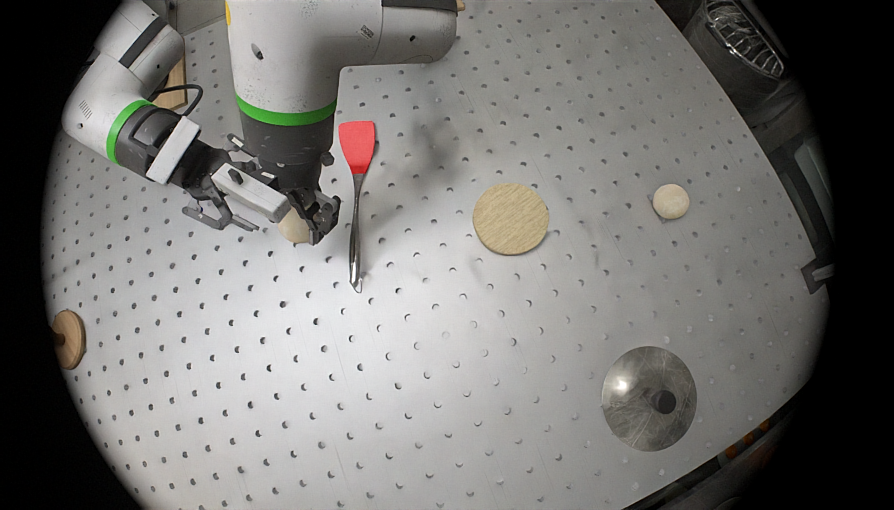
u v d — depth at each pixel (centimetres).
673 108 69.7
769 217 62.7
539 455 53.1
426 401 55.9
